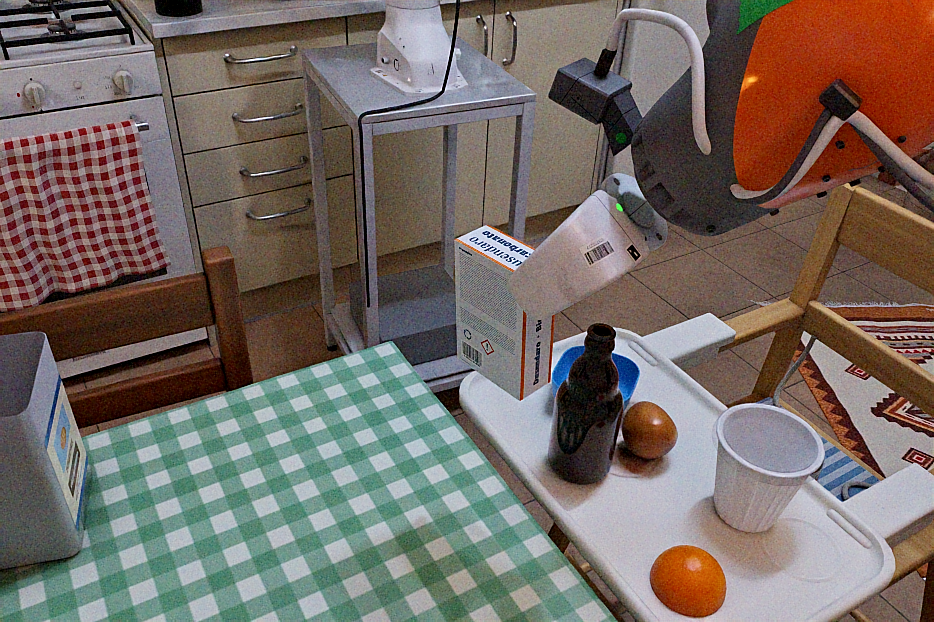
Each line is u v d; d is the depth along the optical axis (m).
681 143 0.490
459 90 1.603
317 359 2.229
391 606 0.757
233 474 0.884
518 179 1.714
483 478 0.892
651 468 0.916
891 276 2.691
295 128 2.038
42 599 0.750
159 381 1.029
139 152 1.769
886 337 2.402
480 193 2.463
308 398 0.989
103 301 0.935
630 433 0.897
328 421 0.957
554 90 0.551
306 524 0.832
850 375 2.250
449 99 1.570
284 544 0.811
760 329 1.173
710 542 0.834
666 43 2.459
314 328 2.344
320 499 0.860
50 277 1.832
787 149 0.447
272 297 2.354
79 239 1.814
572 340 1.085
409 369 1.041
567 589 0.779
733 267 2.702
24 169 1.671
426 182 2.337
